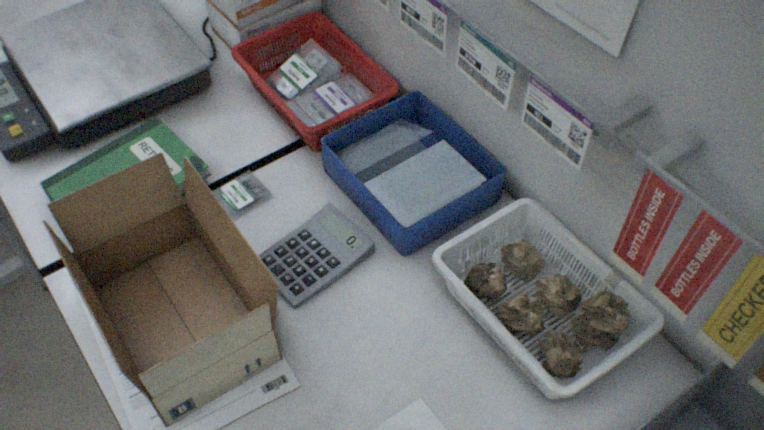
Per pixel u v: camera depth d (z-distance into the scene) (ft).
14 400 5.719
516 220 3.358
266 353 3.008
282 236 3.532
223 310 3.264
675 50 2.396
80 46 4.084
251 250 2.803
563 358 2.942
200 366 2.762
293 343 3.180
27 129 3.826
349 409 2.991
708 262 2.388
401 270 3.396
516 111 3.303
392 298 3.306
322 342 3.180
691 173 2.599
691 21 2.290
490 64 2.869
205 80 4.080
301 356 3.141
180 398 2.857
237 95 4.140
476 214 3.560
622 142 2.819
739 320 2.398
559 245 3.461
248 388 3.051
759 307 2.296
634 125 2.721
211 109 4.076
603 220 3.156
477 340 3.168
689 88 2.424
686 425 2.906
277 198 3.676
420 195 3.653
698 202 2.304
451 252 3.197
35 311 6.206
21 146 3.785
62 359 5.925
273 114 4.040
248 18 4.083
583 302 2.975
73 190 3.549
